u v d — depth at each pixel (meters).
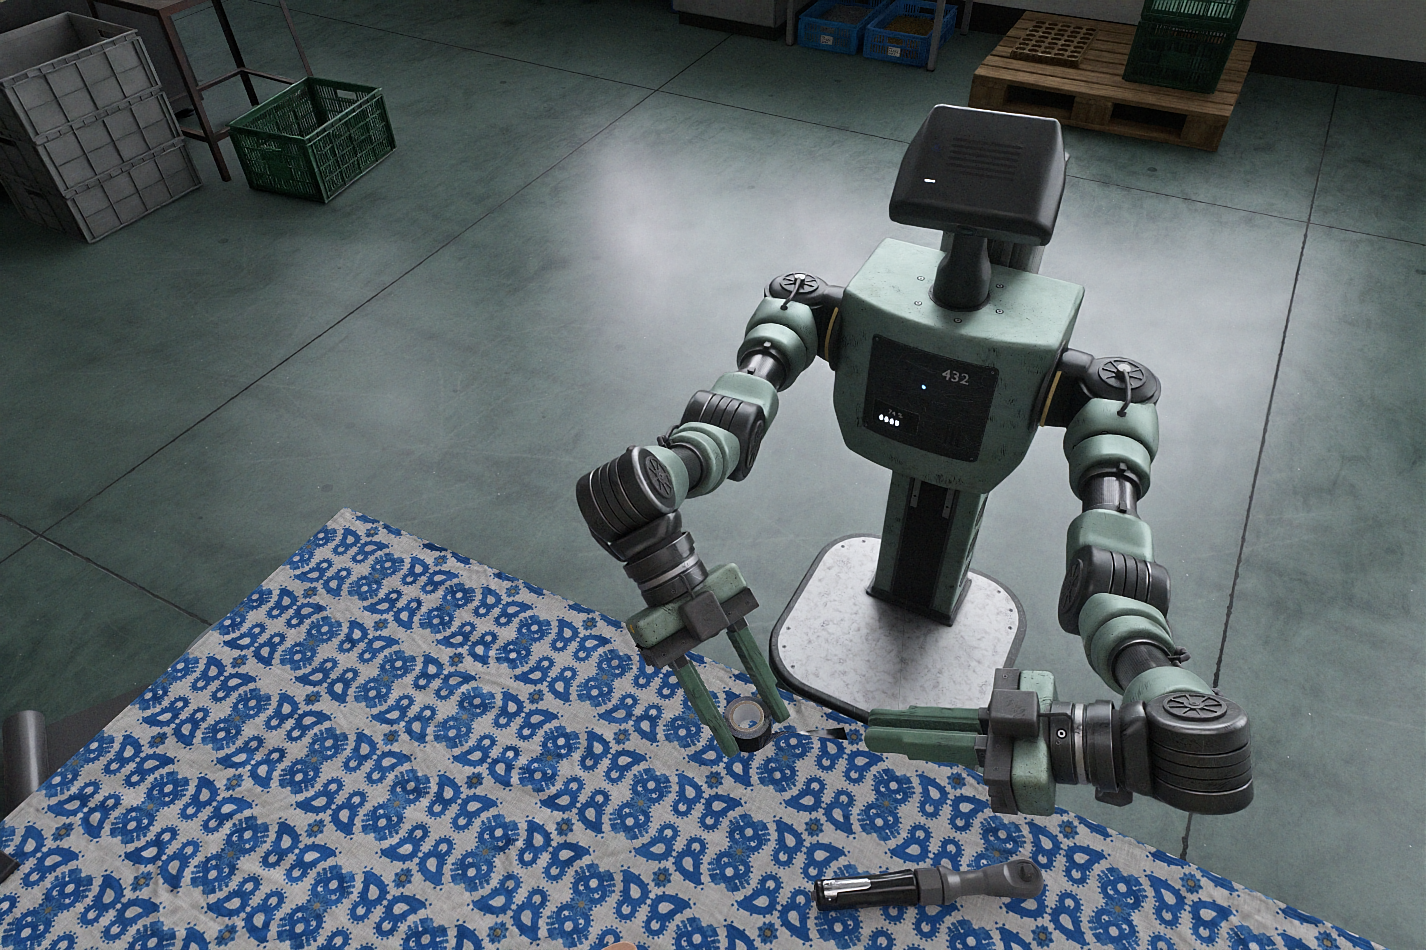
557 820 1.144
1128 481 1.126
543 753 1.207
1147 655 0.860
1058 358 1.237
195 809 1.166
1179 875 1.087
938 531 1.739
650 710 1.248
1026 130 1.091
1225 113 3.727
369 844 1.129
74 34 3.522
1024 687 0.800
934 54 4.385
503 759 1.203
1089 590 0.986
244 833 1.143
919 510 1.729
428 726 1.239
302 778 1.191
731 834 1.128
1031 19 4.482
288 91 3.793
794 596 1.937
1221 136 3.768
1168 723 0.713
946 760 0.808
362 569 1.431
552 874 1.099
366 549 1.459
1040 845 1.113
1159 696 0.756
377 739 1.227
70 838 1.145
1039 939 1.040
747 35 4.798
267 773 1.197
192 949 1.052
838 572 1.979
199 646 1.337
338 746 1.221
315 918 1.071
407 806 1.161
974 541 1.813
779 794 1.162
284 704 1.267
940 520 1.719
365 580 1.415
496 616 1.363
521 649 1.321
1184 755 0.707
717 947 1.039
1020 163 1.084
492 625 1.352
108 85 3.344
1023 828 1.128
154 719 1.256
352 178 3.758
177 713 1.261
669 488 0.878
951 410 1.300
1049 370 1.223
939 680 1.788
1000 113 1.104
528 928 1.057
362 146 3.773
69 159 3.309
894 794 1.160
